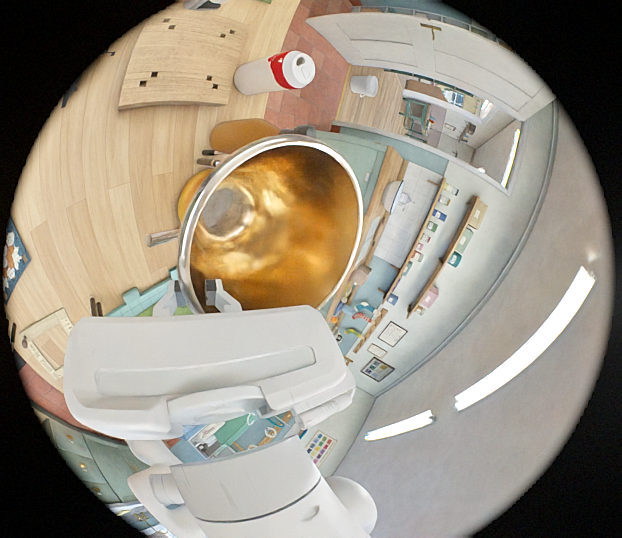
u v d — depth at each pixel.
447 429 0.952
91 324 0.058
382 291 2.276
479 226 1.195
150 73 0.072
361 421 2.881
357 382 3.444
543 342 0.448
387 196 1.325
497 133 1.798
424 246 1.771
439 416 1.195
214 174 0.095
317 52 0.828
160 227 0.272
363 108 1.933
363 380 3.308
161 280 0.323
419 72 0.839
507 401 0.553
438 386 1.594
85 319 0.057
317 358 0.121
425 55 0.535
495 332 1.118
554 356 0.327
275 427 2.557
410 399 2.010
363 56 0.918
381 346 2.693
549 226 0.614
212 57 0.118
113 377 0.051
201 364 0.085
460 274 1.628
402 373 2.671
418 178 1.494
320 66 0.982
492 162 2.162
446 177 1.327
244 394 0.075
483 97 0.631
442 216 1.422
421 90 2.369
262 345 0.113
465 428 0.768
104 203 0.153
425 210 1.599
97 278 0.183
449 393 1.309
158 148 0.188
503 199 1.031
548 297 0.552
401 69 0.947
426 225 1.508
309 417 0.095
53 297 0.095
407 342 2.387
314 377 0.108
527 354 0.551
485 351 1.139
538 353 0.468
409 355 2.452
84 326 0.053
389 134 1.423
